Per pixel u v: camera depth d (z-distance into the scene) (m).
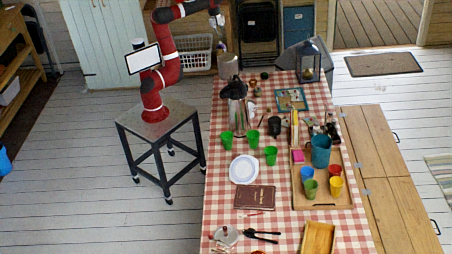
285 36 4.780
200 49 5.015
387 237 2.479
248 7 4.569
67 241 3.226
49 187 3.688
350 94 4.338
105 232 3.260
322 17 4.739
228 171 2.579
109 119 4.371
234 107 2.666
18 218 3.446
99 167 3.827
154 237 3.183
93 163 3.876
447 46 4.880
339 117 3.357
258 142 2.757
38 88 4.958
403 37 5.123
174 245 3.112
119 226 3.294
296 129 2.606
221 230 2.242
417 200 2.666
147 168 3.763
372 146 3.073
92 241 3.205
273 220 2.269
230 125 2.786
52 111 4.573
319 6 4.661
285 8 4.627
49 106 4.650
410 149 3.662
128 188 3.596
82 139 4.158
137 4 4.115
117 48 4.413
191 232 3.189
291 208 2.320
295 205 2.288
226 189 2.468
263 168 2.572
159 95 3.118
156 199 3.472
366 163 2.949
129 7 4.135
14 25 4.415
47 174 3.817
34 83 4.749
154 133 3.048
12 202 3.589
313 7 4.670
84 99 4.696
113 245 3.160
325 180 2.446
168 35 2.932
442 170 3.429
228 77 3.199
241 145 2.749
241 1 4.504
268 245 2.152
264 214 2.305
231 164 2.530
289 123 2.868
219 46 4.536
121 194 3.550
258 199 2.360
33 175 3.823
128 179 3.678
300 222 2.243
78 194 3.593
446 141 3.695
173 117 3.174
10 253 3.186
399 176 2.836
